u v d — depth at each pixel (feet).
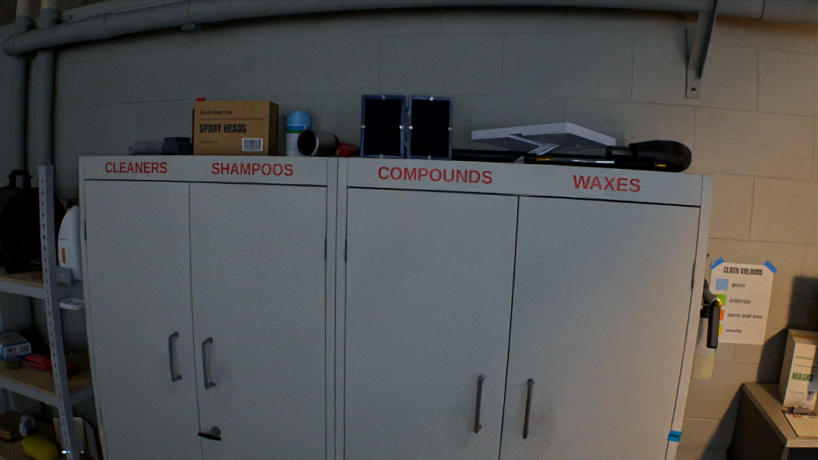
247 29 6.480
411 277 4.757
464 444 4.826
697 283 4.159
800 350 4.678
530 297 4.520
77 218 5.755
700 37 4.923
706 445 5.695
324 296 4.986
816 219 5.114
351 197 4.805
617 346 4.384
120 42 6.992
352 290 4.910
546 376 4.565
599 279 4.360
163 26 6.139
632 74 5.457
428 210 4.648
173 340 5.495
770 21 4.531
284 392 5.224
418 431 4.921
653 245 4.217
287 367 5.179
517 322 4.573
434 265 4.693
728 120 5.255
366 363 4.964
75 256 5.708
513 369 4.630
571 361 4.496
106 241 5.578
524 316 4.552
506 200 4.474
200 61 6.699
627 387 4.400
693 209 4.101
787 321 5.316
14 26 7.136
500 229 4.515
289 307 5.091
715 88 5.247
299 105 6.427
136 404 5.760
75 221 5.722
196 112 5.556
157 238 5.389
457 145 6.021
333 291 4.957
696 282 4.160
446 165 4.562
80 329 7.796
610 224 4.286
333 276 4.939
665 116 5.422
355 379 5.013
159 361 5.583
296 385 5.180
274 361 5.208
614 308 4.355
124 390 5.782
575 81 5.619
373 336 4.914
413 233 4.705
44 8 6.927
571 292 4.430
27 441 6.708
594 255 4.347
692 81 5.277
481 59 5.835
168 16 5.995
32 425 7.280
